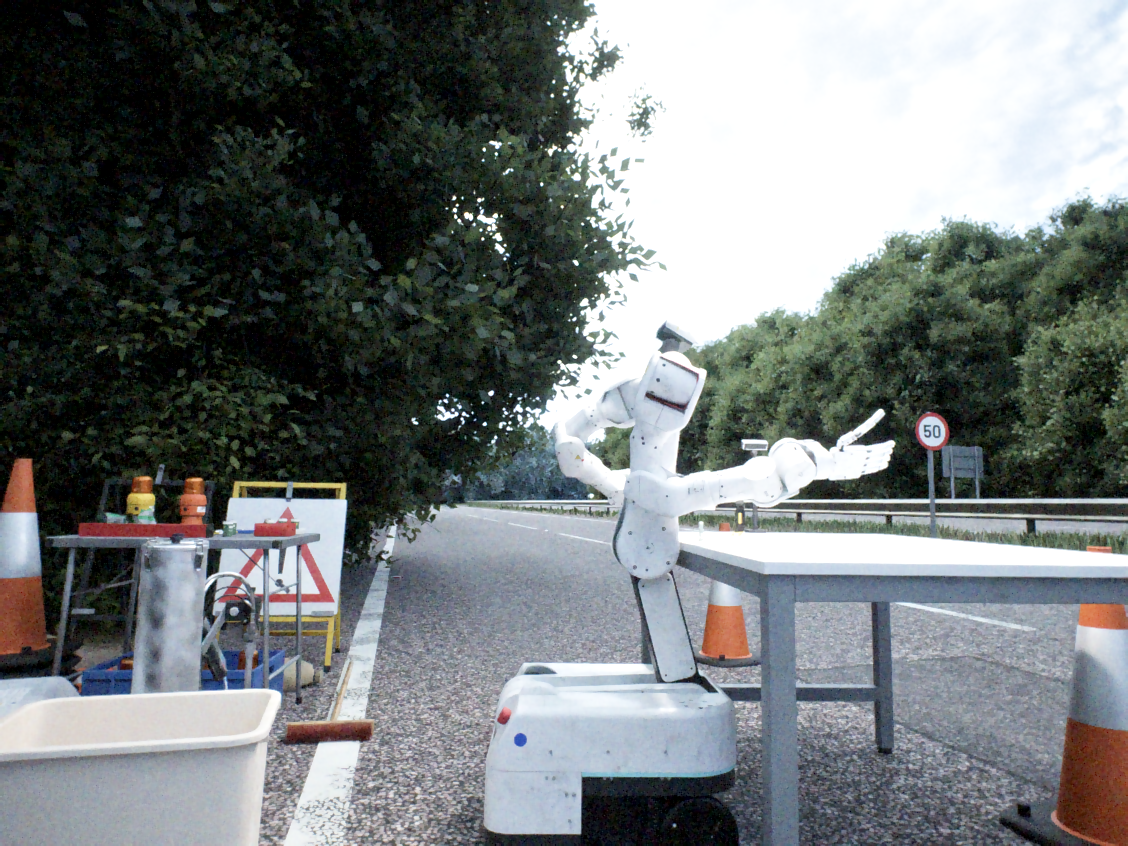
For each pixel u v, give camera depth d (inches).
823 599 52.20
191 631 75.53
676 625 77.00
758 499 71.03
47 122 214.44
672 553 75.72
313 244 234.27
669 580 77.49
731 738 70.19
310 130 265.29
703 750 68.12
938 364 1381.25
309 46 232.08
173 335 214.90
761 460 70.88
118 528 107.89
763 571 51.88
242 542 106.75
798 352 1625.87
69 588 105.93
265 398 181.45
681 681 76.70
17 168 198.50
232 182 180.03
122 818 41.55
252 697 53.26
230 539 106.69
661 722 68.22
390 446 261.29
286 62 195.35
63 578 169.50
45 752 40.31
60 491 218.01
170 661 73.85
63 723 50.11
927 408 1311.98
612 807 72.26
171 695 52.02
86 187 215.36
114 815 41.46
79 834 40.98
